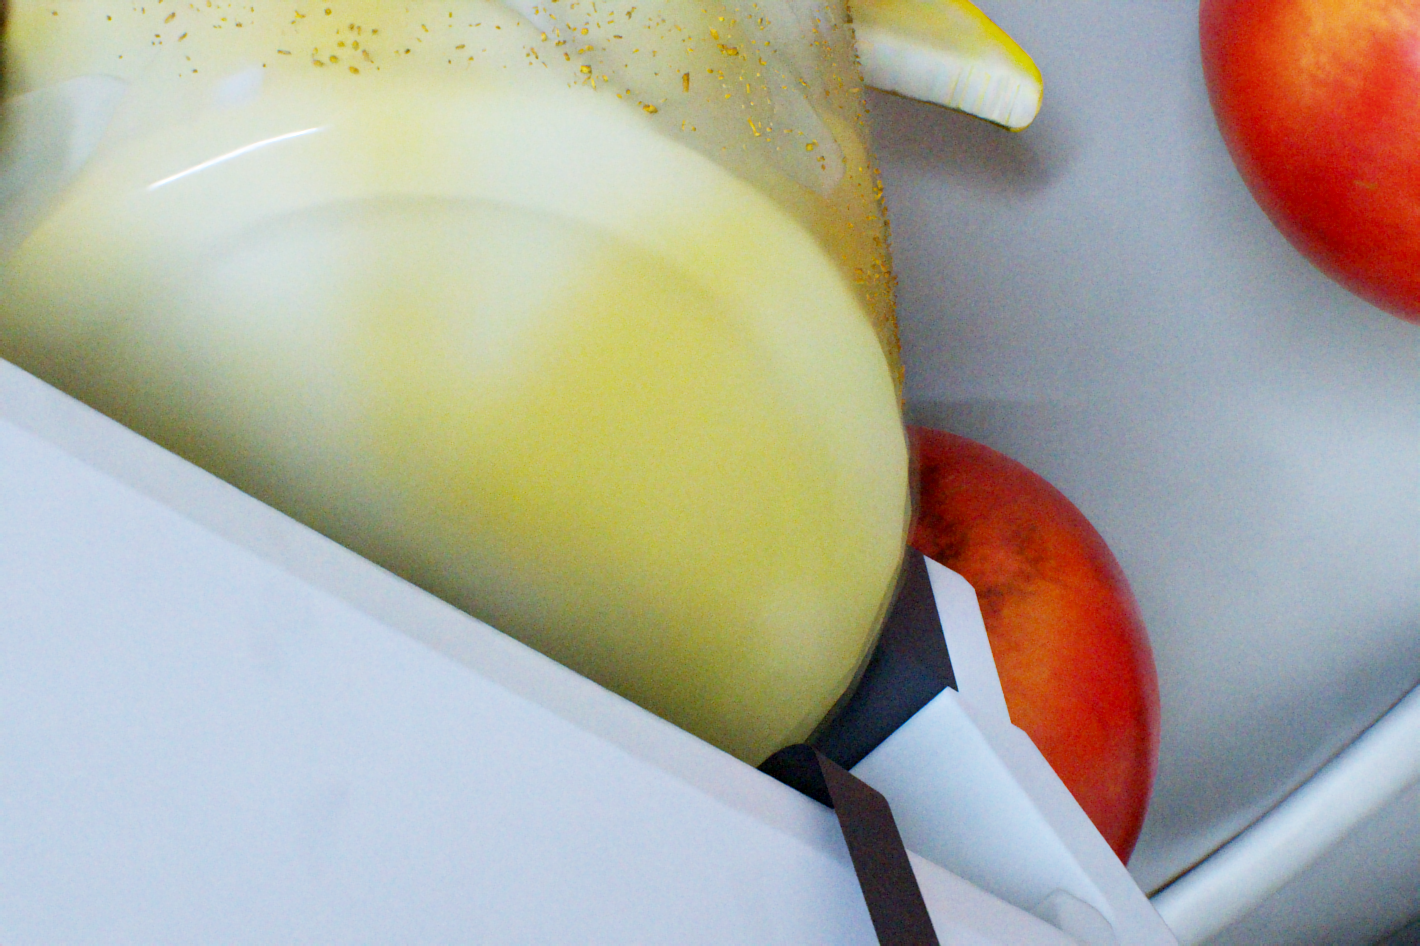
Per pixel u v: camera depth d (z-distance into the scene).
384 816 0.112
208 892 0.102
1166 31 0.294
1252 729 0.375
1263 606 0.359
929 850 0.178
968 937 0.138
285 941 0.103
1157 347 0.324
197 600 0.113
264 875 0.105
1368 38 0.244
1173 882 0.394
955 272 0.309
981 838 0.176
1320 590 0.360
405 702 0.119
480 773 0.119
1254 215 0.314
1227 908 0.364
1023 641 0.274
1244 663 0.366
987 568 0.279
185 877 0.101
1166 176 0.307
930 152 0.297
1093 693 0.276
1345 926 0.413
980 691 0.181
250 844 0.105
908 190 0.300
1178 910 0.362
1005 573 0.279
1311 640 0.366
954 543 0.283
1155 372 0.327
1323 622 0.364
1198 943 0.367
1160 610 0.354
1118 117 0.300
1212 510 0.345
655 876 0.123
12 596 0.105
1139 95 0.299
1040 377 0.323
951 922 0.138
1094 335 0.320
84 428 0.117
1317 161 0.252
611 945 0.117
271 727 0.111
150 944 0.098
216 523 0.118
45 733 0.101
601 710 0.130
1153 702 0.286
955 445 0.297
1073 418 0.328
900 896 0.132
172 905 0.100
